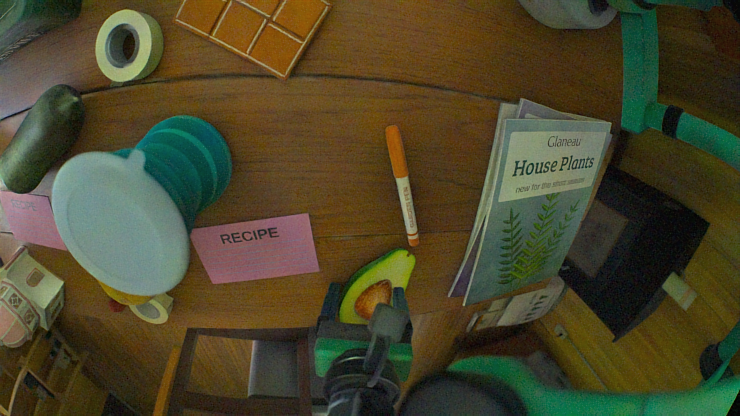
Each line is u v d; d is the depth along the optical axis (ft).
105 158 0.274
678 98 2.564
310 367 2.836
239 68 0.571
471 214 0.948
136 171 0.298
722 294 1.700
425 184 0.843
